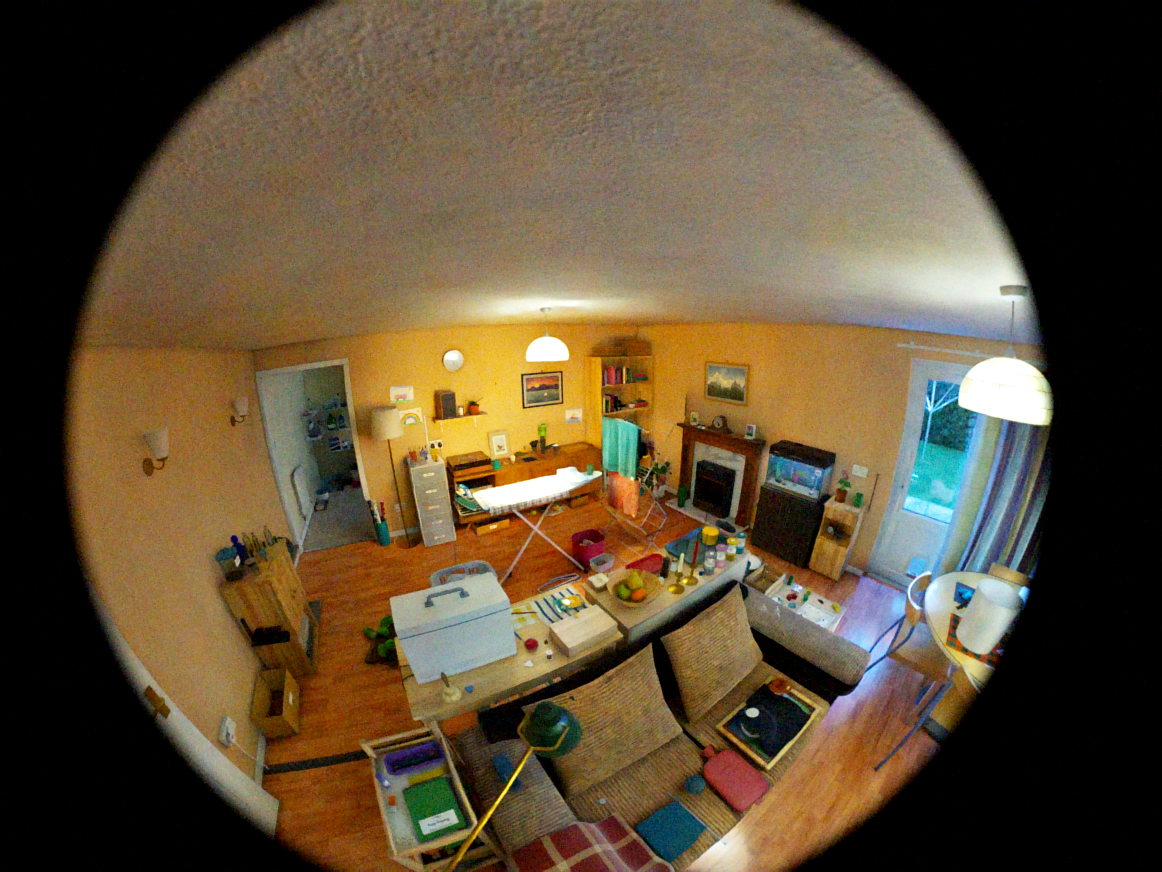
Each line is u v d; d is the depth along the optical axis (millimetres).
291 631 1615
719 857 704
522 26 147
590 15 137
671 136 309
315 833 719
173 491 1119
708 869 663
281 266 624
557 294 1732
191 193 223
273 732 1141
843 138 221
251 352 2518
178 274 426
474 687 1168
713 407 3872
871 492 2293
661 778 920
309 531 3659
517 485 2861
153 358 1005
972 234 286
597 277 1282
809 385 2762
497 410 4044
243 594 1431
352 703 1562
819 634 1277
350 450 5441
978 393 509
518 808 711
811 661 1185
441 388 3665
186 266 410
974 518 1396
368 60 153
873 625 1785
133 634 583
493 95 235
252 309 970
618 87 226
